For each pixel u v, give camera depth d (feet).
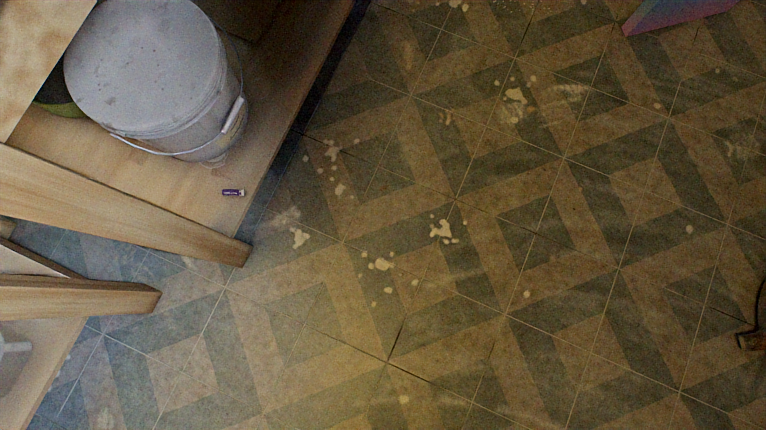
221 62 2.571
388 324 3.495
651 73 3.933
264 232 3.649
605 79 3.923
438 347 3.457
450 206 3.690
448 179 3.738
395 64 3.959
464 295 3.539
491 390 3.391
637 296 3.533
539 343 3.461
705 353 3.442
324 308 3.522
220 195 3.175
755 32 4.014
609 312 3.508
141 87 2.467
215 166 3.220
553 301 3.527
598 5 4.076
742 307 3.513
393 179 3.739
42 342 2.717
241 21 3.420
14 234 3.652
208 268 3.590
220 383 3.408
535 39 4.006
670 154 3.777
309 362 3.437
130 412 3.367
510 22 4.042
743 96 3.885
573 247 3.616
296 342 3.469
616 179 3.733
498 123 3.840
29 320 2.744
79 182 1.573
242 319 3.506
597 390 3.389
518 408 3.364
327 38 3.431
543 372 3.417
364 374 3.418
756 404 3.365
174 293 3.549
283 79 3.361
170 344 3.468
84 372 3.427
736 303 3.520
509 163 3.765
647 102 3.876
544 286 3.552
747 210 3.675
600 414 3.354
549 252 3.608
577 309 3.514
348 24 4.043
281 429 3.339
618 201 3.694
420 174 3.748
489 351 3.450
